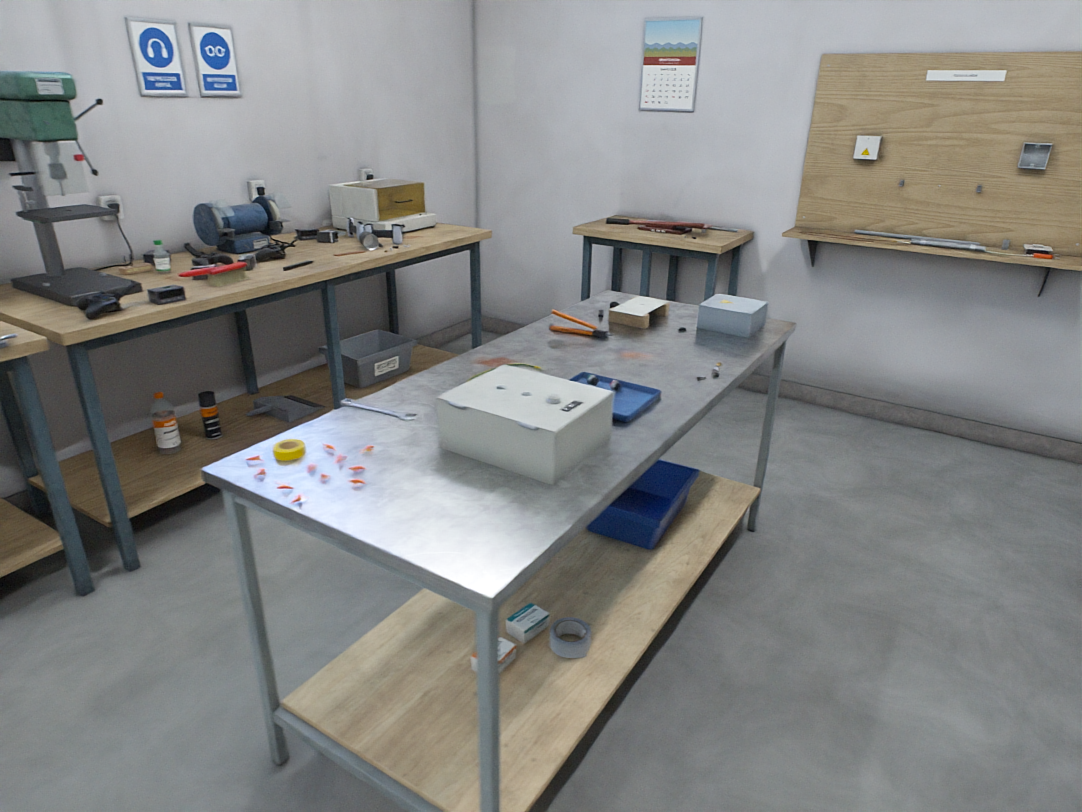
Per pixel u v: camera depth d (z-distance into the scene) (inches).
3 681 82.43
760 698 81.92
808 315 153.39
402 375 151.10
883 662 87.46
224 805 68.79
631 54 155.25
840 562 105.80
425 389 75.93
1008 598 99.02
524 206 182.34
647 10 150.46
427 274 179.95
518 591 86.04
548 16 162.42
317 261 120.28
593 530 97.30
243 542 62.20
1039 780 72.95
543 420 57.98
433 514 53.92
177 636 89.42
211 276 104.09
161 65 115.01
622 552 93.62
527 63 168.95
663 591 86.53
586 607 83.62
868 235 139.80
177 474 111.69
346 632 90.52
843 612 95.68
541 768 63.86
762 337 93.85
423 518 53.40
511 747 65.81
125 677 83.21
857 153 135.91
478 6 170.88
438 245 136.21
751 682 84.10
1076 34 116.24
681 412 71.69
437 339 188.66
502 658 73.68
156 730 76.54
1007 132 124.36
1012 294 132.49
